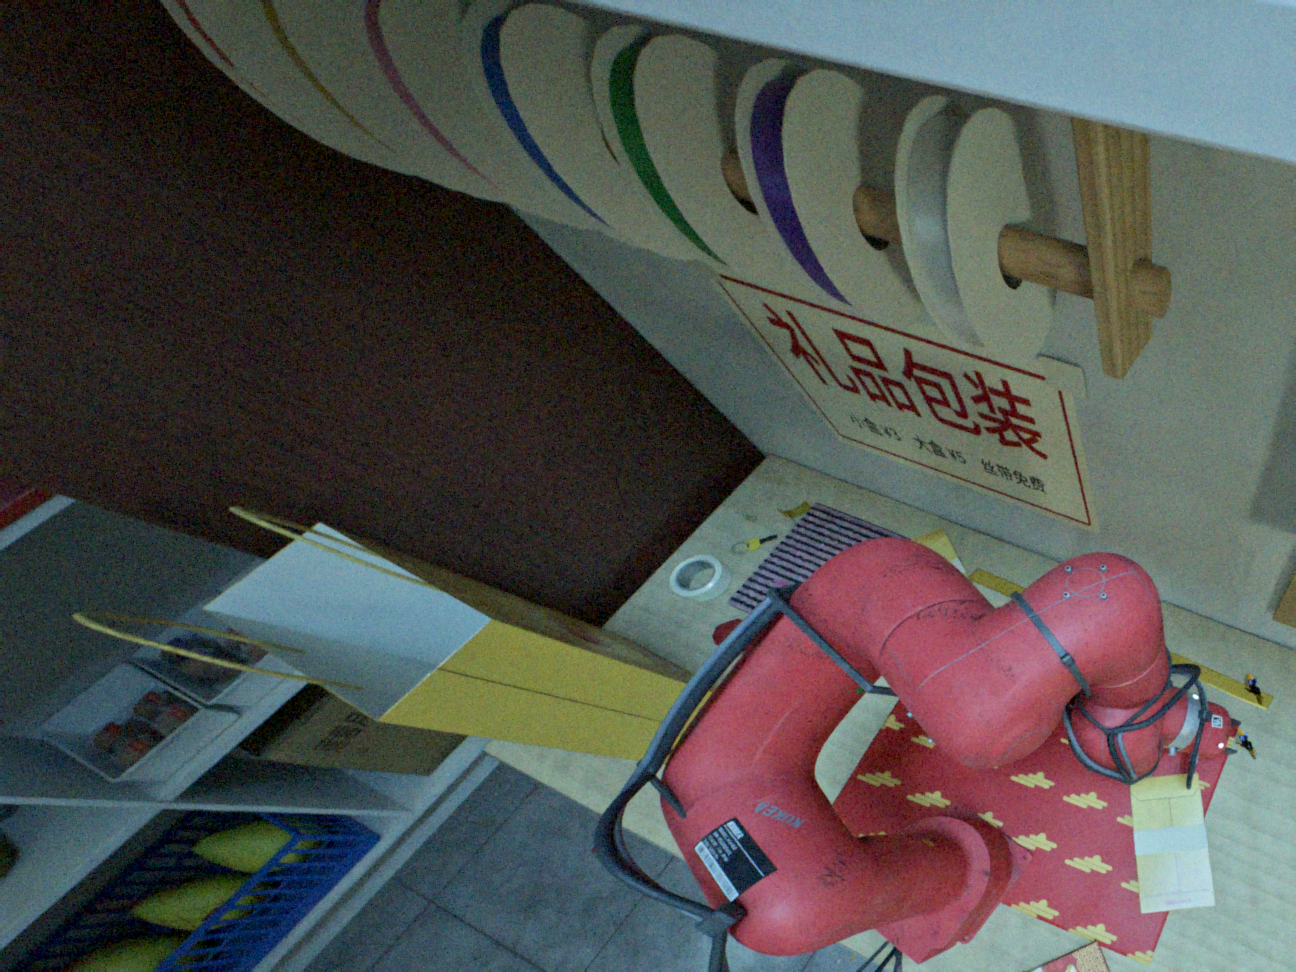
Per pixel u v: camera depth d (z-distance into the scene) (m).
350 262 0.394
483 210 0.439
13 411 0.316
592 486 0.580
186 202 0.335
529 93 0.202
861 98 0.190
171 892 1.107
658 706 0.493
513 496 0.527
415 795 1.318
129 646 1.034
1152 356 0.319
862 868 0.292
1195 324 0.288
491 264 0.454
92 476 0.344
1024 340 0.230
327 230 0.381
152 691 1.008
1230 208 0.230
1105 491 0.472
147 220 0.327
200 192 0.337
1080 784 0.549
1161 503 0.454
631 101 0.189
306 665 0.359
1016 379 0.382
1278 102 0.077
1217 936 0.496
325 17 0.224
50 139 0.296
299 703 1.132
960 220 0.174
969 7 0.082
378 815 1.300
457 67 0.221
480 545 0.520
